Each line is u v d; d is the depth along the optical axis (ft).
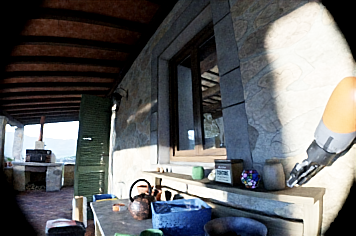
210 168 3.463
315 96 1.841
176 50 5.852
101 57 9.153
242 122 2.751
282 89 2.218
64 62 8.170
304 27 1.975
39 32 5.923
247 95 2.724
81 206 7.583
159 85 5.995
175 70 6.141
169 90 6.148
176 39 5.270
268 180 1.850
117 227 2.482
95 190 9.915
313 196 1.362
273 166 1.851
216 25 3.526
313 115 1.862
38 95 11.398
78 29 6.521
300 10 2.014
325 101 1.744
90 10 5.694
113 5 5.745
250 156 2.558
